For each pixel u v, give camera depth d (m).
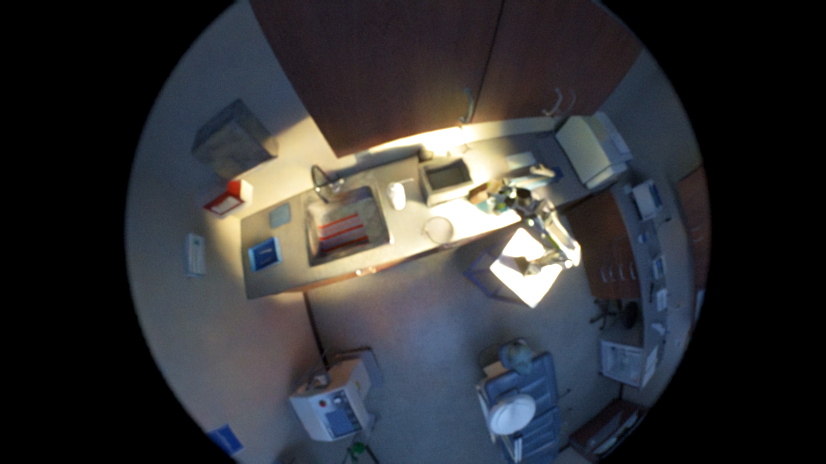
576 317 1.823
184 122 0.352
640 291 1.072
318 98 0.392
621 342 1.307
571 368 1.660
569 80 0.482
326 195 1.222
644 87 0.681
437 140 1.208
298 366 1.292
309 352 1.541
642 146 1.064
